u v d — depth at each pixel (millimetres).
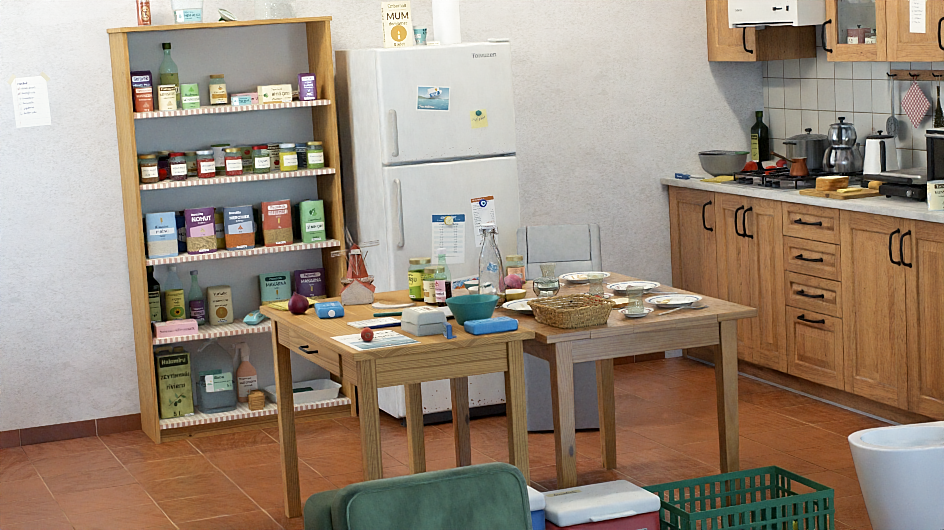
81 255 7757
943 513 5389
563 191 8559
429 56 7472
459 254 7618
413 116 7475
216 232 7806
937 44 6994
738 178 8159
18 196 7633
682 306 5887
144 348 7656
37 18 7581
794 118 8647
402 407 7601
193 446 7547
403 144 7473
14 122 7593
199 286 7940
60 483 7045
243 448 7459
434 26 7859
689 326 5768
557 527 5210
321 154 7796
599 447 7123
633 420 7557
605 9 8535
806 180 7799
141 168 7532
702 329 5787
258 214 8002
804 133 8576
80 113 7690
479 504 3634
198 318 7841
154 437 7653
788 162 8247
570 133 8539
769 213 7840
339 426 7766
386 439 7472
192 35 7807
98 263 7788
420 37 7945
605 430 6750
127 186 7635
